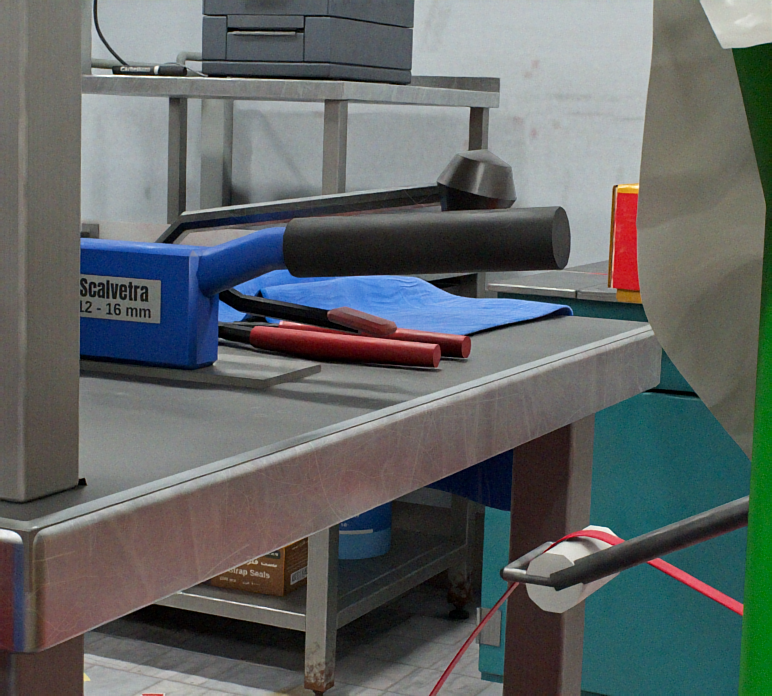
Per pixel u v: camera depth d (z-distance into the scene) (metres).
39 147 0.509
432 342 0.866
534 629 1.038
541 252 0.699
